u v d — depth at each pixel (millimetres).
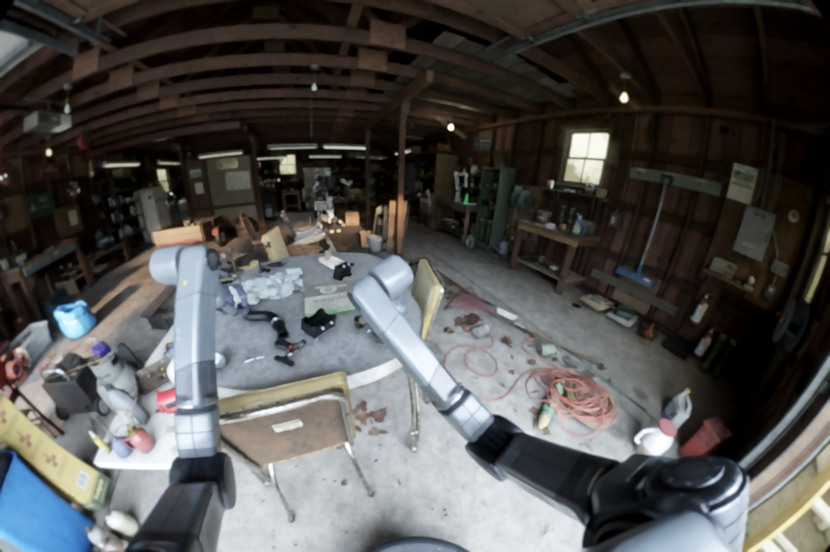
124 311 1917
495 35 1410
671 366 1582
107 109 1400
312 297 1028
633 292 2383
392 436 1189
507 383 1561
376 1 1058
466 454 1100
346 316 957
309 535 694
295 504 806
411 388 927
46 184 1395
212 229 3958
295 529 705
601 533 117
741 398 1038
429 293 1080
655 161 1932
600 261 2855
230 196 5024
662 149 1816
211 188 4749
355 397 1416
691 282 1786
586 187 2650
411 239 5105
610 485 162
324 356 735
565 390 1479
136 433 497
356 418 1272
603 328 2189
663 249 2054
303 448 655
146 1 455
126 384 905
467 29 1331
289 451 632
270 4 2022
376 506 849
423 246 4636
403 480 970
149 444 530
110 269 2997
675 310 1913
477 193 5206
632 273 2296
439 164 5426
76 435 620
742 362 1231
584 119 2613
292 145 4954
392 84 2795
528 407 1368
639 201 2170
